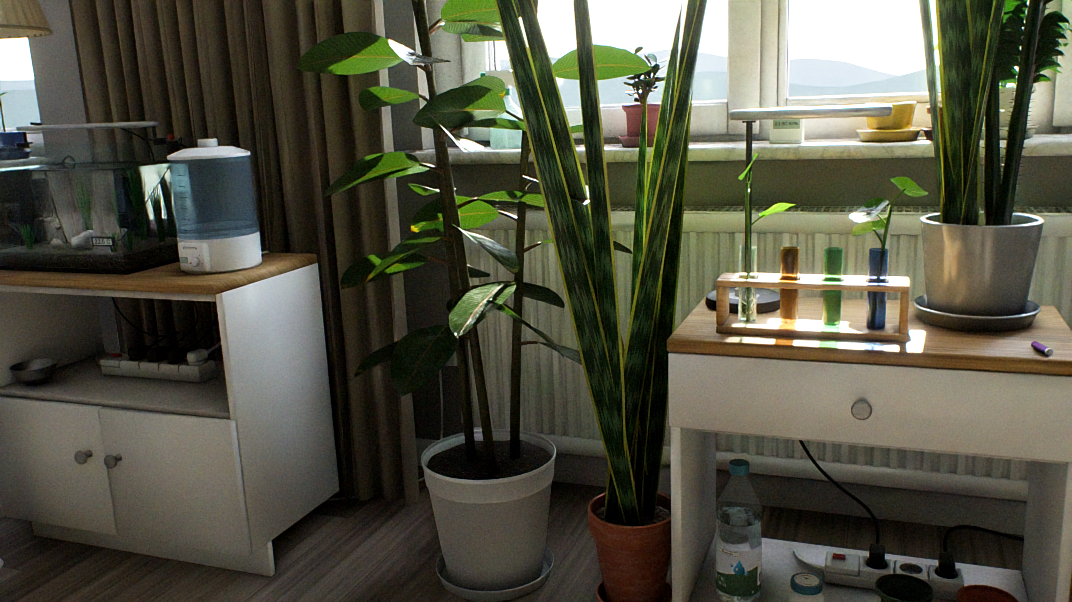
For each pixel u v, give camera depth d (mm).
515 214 2163
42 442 2049
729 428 1473
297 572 2003
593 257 1630
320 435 2138
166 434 1910
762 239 1978
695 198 2138
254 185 2201
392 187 2079
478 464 1895
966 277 1434
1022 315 1424
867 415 1361
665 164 1490
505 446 1998
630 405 1682
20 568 2074
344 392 2251
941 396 1346
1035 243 1421
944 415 1351
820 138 2072
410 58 1476
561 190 1559
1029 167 1880
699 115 2139
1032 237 1410
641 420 1782
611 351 1644
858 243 1910
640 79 2032
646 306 1600
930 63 1427
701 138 2166
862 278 1447
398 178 2403
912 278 1888
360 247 2183
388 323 2188
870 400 1384
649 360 1661
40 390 2077
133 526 2005
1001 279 1419
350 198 2147
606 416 1682
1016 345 1358
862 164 1992
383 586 1930
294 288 2021
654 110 2037
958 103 1436
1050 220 1770
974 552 1965
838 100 2043
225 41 2173
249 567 2005
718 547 1622
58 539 2208
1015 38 1366
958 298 1452
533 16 1487
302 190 2173
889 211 1399
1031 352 1320
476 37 1841
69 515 2070
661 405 1750
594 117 1493
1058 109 1880
